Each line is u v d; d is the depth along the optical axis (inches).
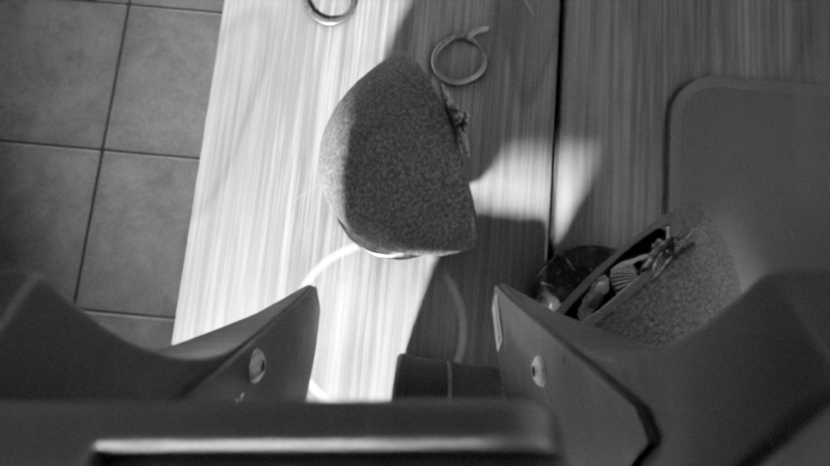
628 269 7.42
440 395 6.37
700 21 9.61
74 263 40.19
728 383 2.00
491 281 8.84
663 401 2.49
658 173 9.17
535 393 4.52
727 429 2.02
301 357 5.36
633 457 2.73
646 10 9.63
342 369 8.59
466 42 9.47
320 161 6.91
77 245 40.39
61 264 40.16
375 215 6.51
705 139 9.18
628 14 9.61
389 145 6.05
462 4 9.58
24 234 40.46
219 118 9.19
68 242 40.42
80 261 40.23
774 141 9.19
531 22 9.55
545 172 9.14
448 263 8.88
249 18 9.48
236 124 9.18
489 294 8.81
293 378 5.06
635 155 9.21
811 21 9.65
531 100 9.33
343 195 6.59
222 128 9.17
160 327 39.57
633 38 9.54
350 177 6.36
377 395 8.54
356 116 6.35
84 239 40.48
